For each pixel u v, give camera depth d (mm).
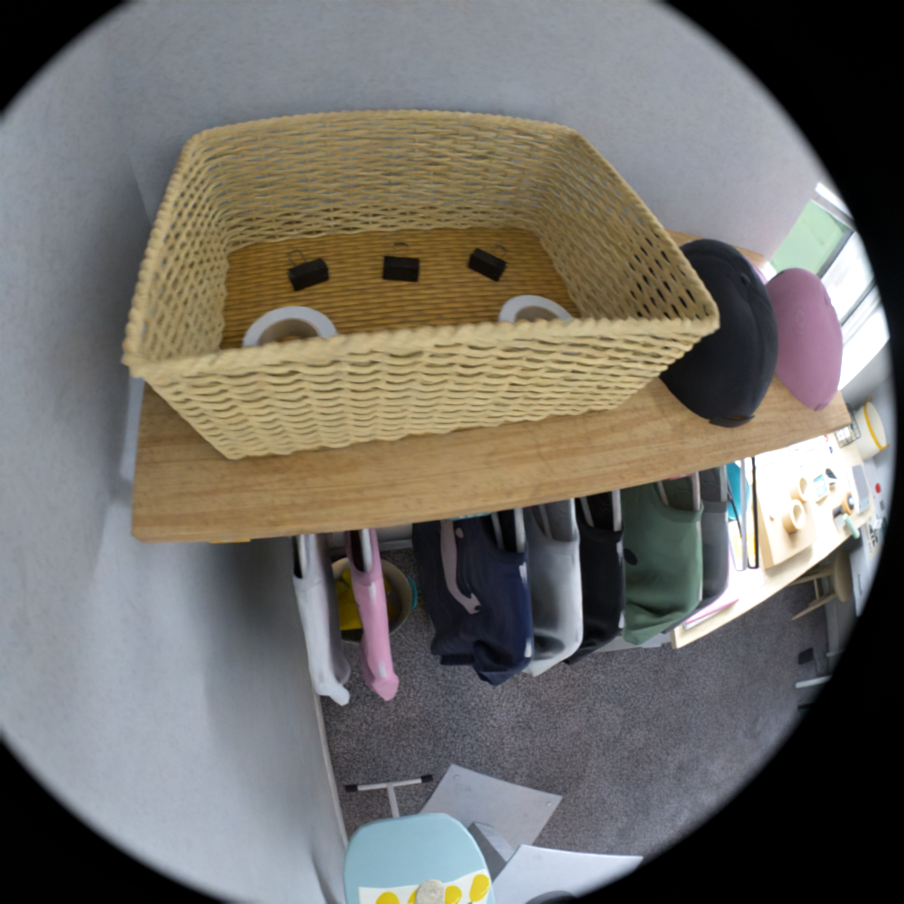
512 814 1328
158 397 339
